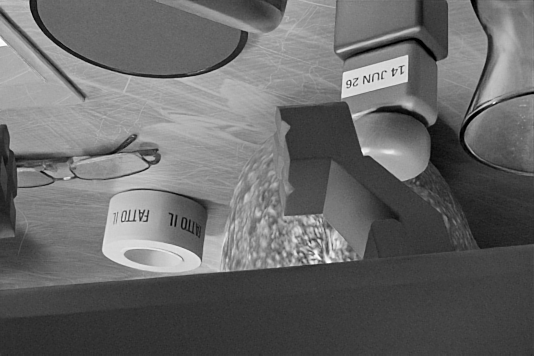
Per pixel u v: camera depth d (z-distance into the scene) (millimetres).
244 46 411
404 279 142
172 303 137
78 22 405
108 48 424
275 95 469
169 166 568
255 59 437
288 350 133
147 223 597
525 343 135
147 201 603
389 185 166
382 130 336
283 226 412
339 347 133
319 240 401
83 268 797
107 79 470
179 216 605
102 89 481
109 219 617
